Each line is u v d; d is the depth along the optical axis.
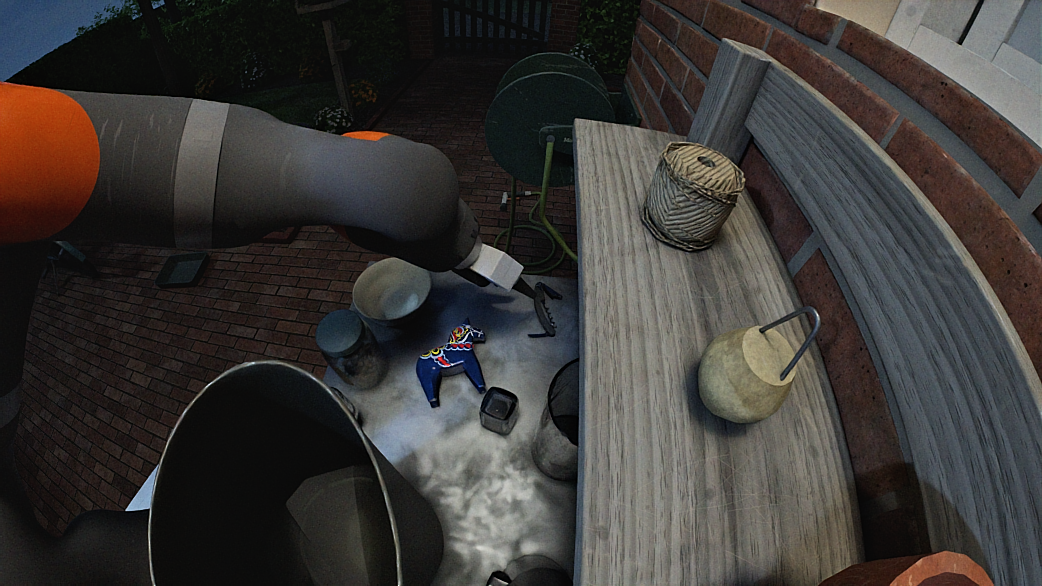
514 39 3.664
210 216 0.214
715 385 0.170
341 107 2.559
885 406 0.161
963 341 0.097
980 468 0.074
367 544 0.324
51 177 0.098
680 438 0.188
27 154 0.078
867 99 0.172
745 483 0.171
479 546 0.405
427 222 0.329
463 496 0.444
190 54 3.173
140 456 1.027
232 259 1.762
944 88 0.106
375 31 3.364
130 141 0.144
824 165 0.208
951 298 0.107
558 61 0.871
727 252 0.283
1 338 0.104
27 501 0.130
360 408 0.506
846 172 0.186
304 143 0.243
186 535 0.170
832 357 0.220
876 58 0.154
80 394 1.104
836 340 0.218
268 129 0.229
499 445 0.492
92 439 0.990
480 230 1.975
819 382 0.211
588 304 0.241
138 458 1.018
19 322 0.126
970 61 0.119
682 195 0.242
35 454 0.808
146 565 0.247
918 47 0.168
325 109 2.489
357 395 0.518
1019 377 0.064
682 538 0.154
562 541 0.414
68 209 0.117
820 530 0.149
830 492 0.162
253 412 0.255
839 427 0.189
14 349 0.119
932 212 0.120
